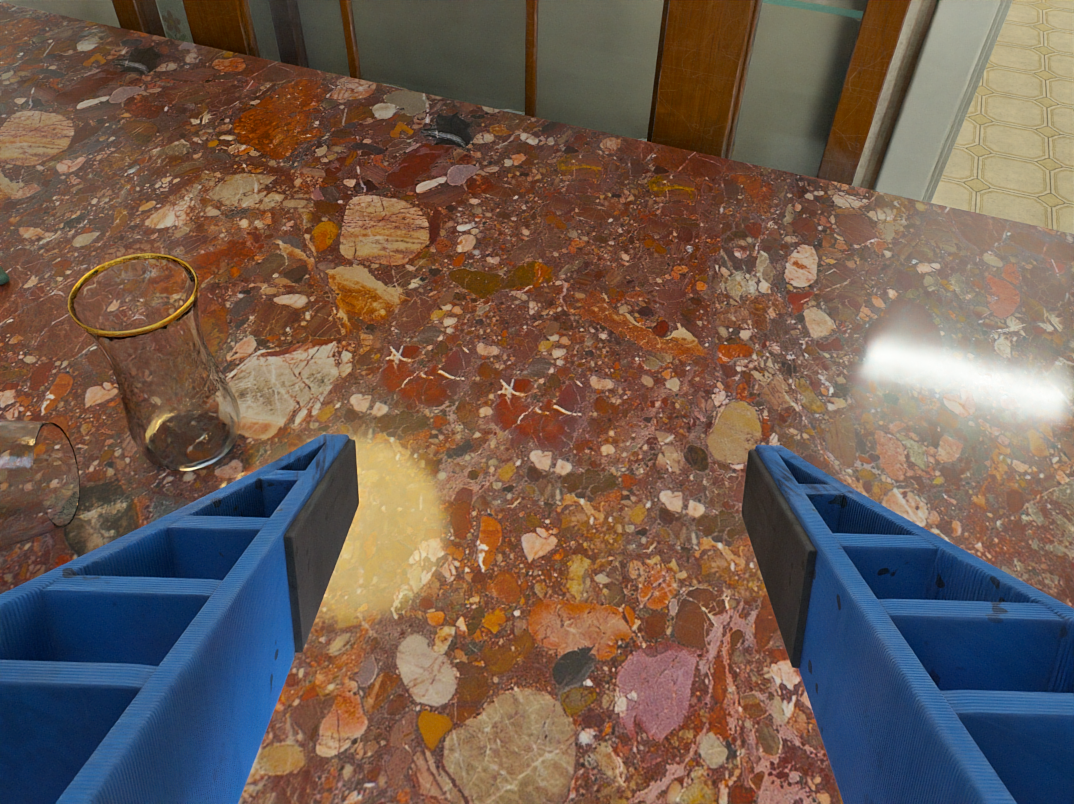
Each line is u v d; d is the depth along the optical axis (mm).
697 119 727
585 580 419
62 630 89
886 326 546
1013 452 478
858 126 704
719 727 371
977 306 561
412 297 558
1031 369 522
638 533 438
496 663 390
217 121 701
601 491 455
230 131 691
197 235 599
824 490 115
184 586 88
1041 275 583
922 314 555
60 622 89
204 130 692
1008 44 2641
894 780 76
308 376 509
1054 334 544
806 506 110
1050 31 2707
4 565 420
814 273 581
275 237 599
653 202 634
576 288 567
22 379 504
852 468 468
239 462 465
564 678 385
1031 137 2275
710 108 716
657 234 608
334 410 491
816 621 100
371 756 361
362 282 568
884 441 482
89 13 1089
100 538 431
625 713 375
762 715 375
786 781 357
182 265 413
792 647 106
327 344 528
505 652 393
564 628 402
